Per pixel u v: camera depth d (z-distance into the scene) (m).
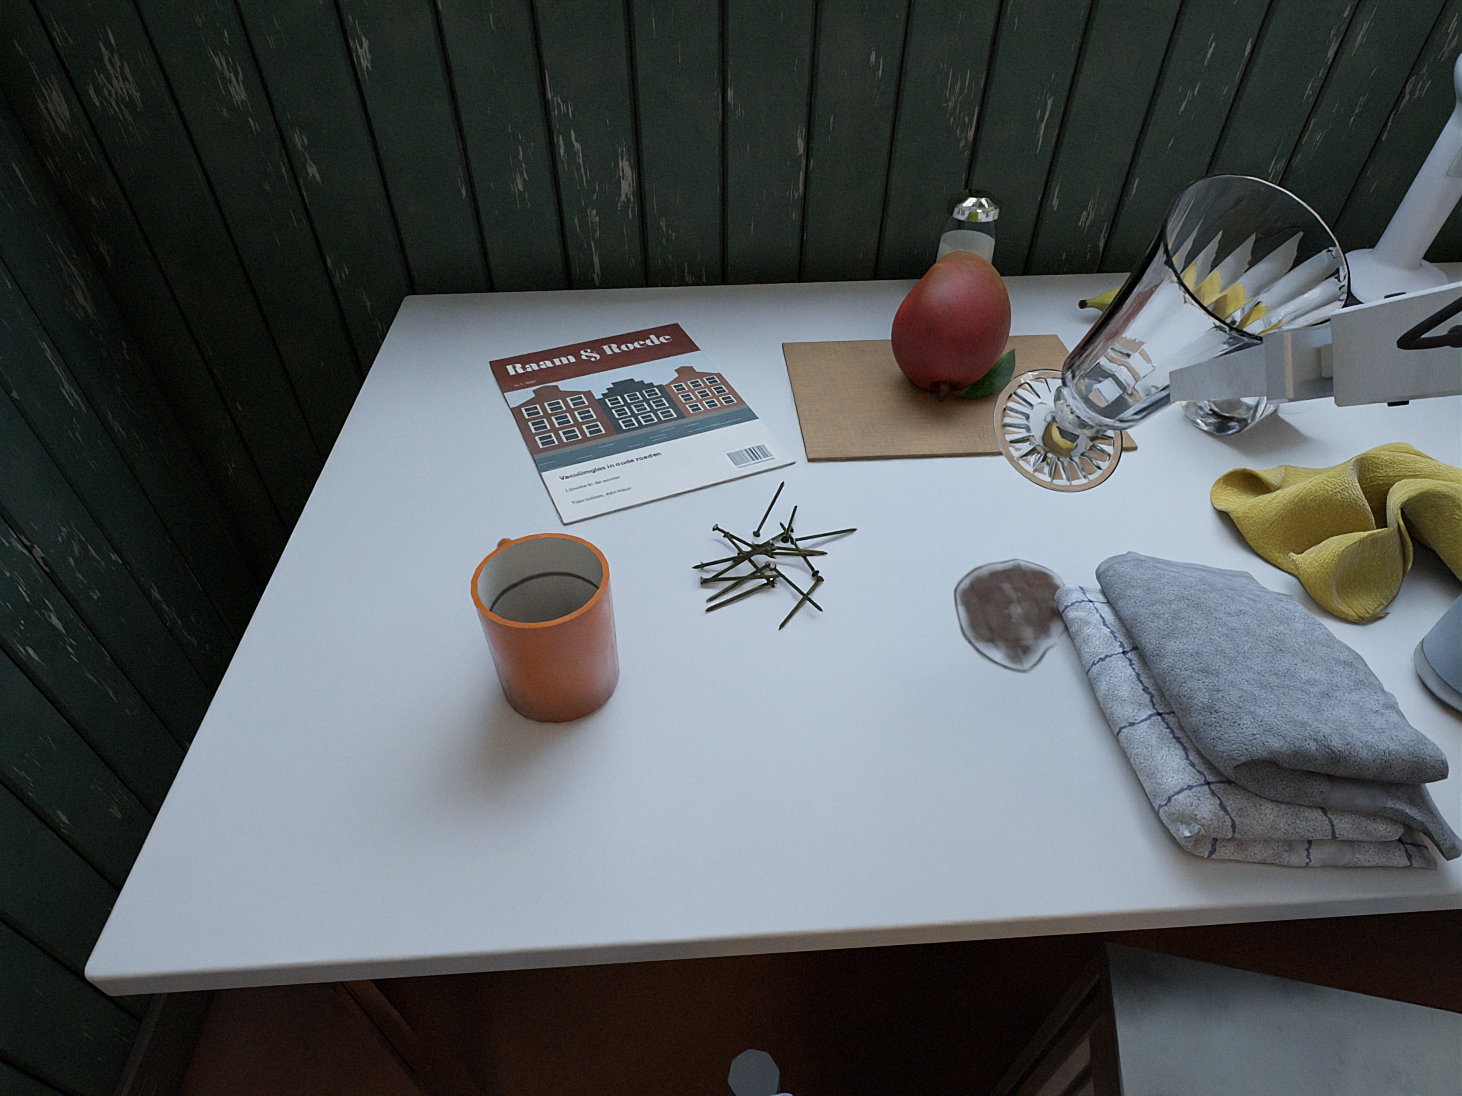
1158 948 1.153
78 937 0.895
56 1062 0.856
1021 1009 1.097
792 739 0.524
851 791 0.496
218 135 0.886
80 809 0.905
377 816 0.486
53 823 0.869
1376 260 0.900
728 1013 1.095
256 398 1.103
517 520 0.681
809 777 0.503
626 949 0.435
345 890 0.454
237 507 1.222
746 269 1.021
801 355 0.867
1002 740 0.522
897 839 0.474
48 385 0.888
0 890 0.798
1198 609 0.527
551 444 0.754
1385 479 0.637
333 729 0.531
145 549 1.035
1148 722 0.500
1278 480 0.690
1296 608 0.534
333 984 0.567
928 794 0.494
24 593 0.842
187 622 1.115
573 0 0.823
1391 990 1.111
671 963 1.142
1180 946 1.155
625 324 0.928
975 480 0.717
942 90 0.899
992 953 1.149
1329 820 0.447
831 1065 1.050
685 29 0.845
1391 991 1.110
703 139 0.917
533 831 0.478
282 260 0.981
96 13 0.807
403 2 0.815
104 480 0.967
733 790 0.497
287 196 0.932
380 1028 0.626
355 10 0.817
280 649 0.581
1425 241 0.864
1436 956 1.143
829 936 0.439
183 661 1.101
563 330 0.919
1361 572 0.605
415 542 0.662
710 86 0.882
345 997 0.583
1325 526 0.629
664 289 0.992
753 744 0.521
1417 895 0.450
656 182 0.945
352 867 0.463
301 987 1.122
